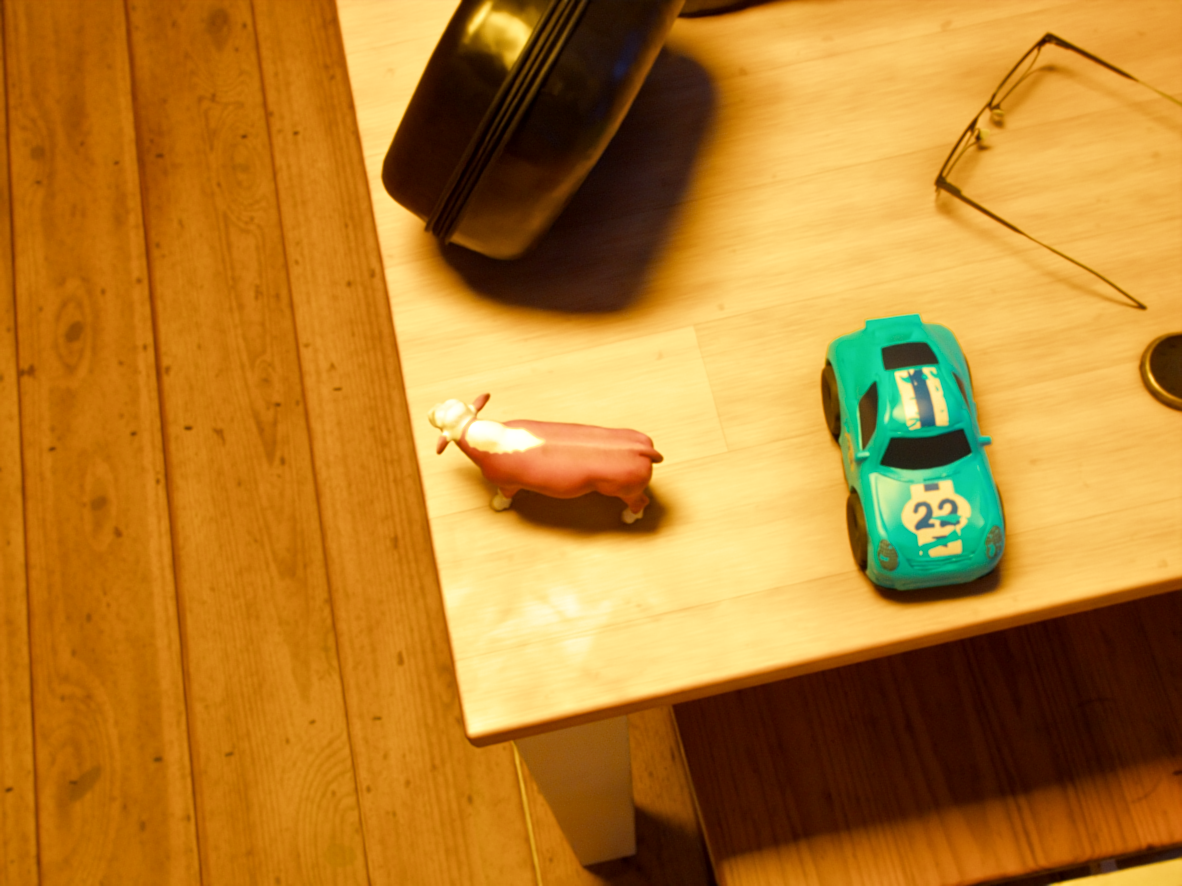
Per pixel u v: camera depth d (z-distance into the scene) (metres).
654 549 0.796
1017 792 1.015
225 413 1.693
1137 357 0.823
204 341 1.735
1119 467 0.797
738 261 0.867
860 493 0.755
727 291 0.859
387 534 1.616
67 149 1.866
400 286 0.876
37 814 1.523
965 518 0.740
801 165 0.892
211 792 1.512
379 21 0.961
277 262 1.774
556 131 0.711
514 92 0.700
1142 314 0.834
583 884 1.448
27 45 1.942
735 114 0.911
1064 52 0.913
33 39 1.946
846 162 0.890
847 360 0.777
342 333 1.726
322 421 1.680
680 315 0.855
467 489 0.818
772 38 0.933
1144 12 0.921
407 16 0.961
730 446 0.818
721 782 1.032
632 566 0.793
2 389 1.728
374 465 1.652
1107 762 1.019
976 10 0.931
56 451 1.688
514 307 0.865
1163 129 0.884
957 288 0.849
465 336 0.859
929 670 1.054
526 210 0.760
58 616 1.604
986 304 0.844
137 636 1.588
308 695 1.547
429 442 0.832
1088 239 0.857
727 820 1.021
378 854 1.474
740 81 0.921
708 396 0.832
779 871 1.004
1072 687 1.042
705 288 0.861
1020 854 0.998
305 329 1.732
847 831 1.012
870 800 1.019
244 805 1.504
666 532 0.800
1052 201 0.869
